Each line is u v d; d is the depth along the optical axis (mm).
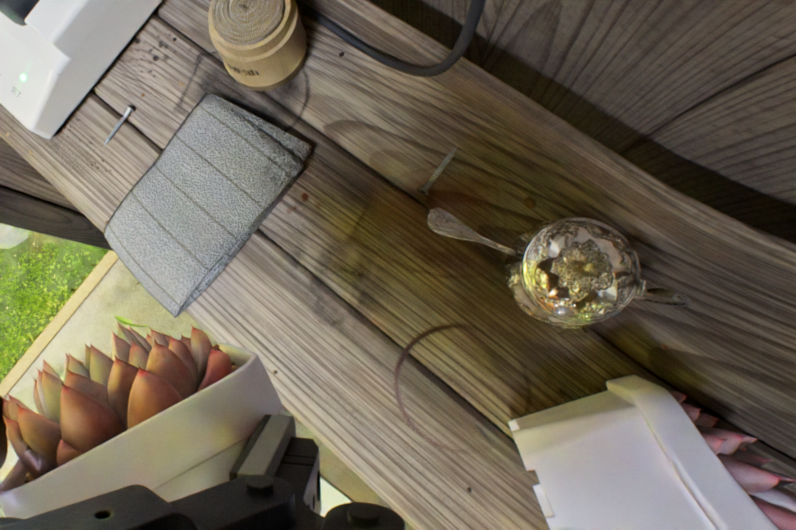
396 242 405
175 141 456
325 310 413
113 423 144
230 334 432
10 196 915
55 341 1411
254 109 453
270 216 436
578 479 298
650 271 354
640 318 352
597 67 426
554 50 447
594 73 435
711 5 321
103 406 145
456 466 371
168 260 428
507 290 378
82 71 470
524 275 313
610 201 367
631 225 361
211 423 140
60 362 1398
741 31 325
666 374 344
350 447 393
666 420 281
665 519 283
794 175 399
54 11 427
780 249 312
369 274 407
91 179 491
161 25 493
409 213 405
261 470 113
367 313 405
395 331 396
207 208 429
